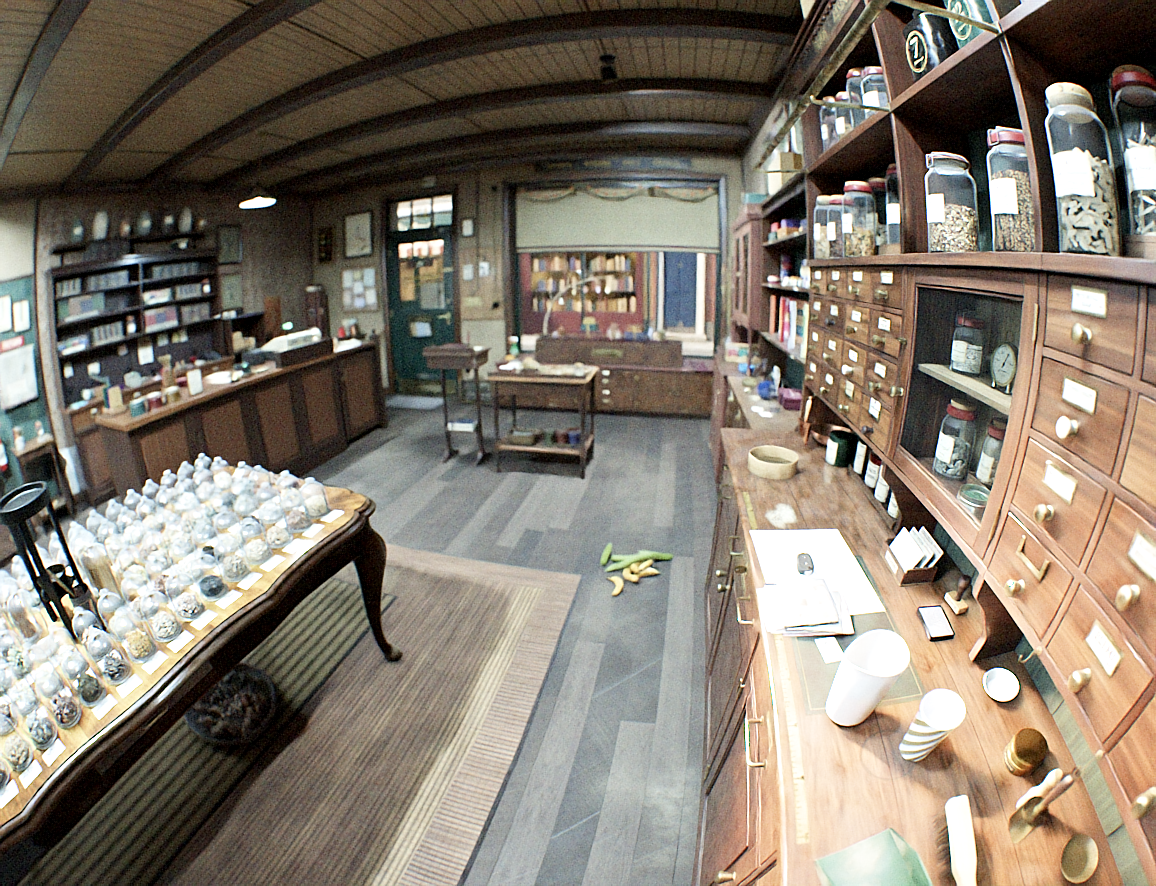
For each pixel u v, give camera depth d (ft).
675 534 8.943
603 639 6.161
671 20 5.663
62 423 7.447
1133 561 0.532
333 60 6.505
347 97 8.565
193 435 7.729
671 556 8.051
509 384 11.354
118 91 3.923
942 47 1.552
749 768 2.092
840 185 4.712
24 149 3.123
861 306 3.927
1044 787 0.539
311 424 11.815
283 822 2.611
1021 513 1.317
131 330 9.709
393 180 17.329
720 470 10.397
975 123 1.906
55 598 1.665
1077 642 0.711
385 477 11.563
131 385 9.407
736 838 1.810
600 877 2.593
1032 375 1.310
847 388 3.932
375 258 18.494
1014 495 1.396
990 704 1.295
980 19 1.008
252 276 15.642
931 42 1.597
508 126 12.594
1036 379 1.279
